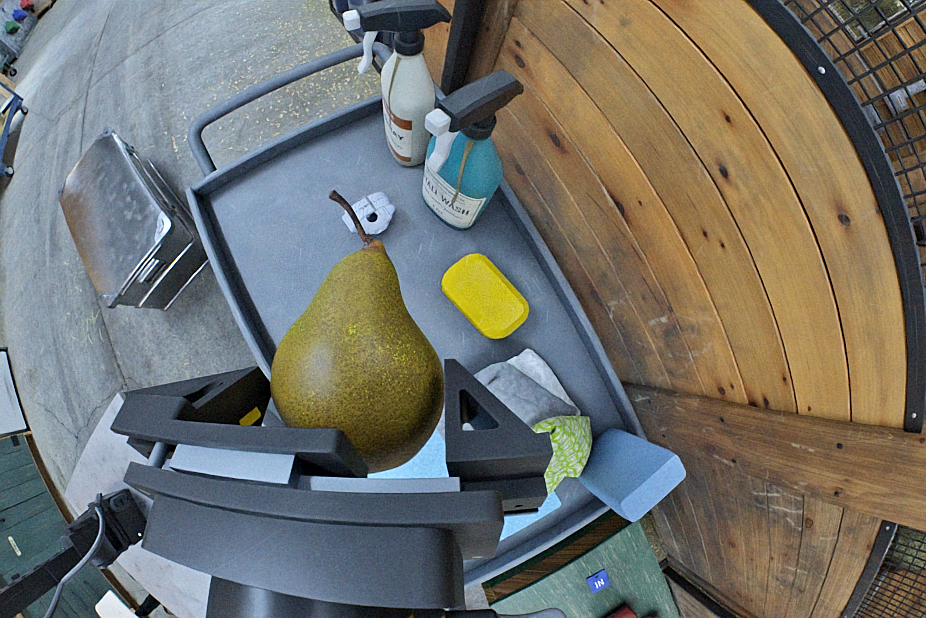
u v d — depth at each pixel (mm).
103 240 814
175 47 1192
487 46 695
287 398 116
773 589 560
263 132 1256
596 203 760
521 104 777
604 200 730
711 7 238
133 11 1111
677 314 699
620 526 807
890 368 226
